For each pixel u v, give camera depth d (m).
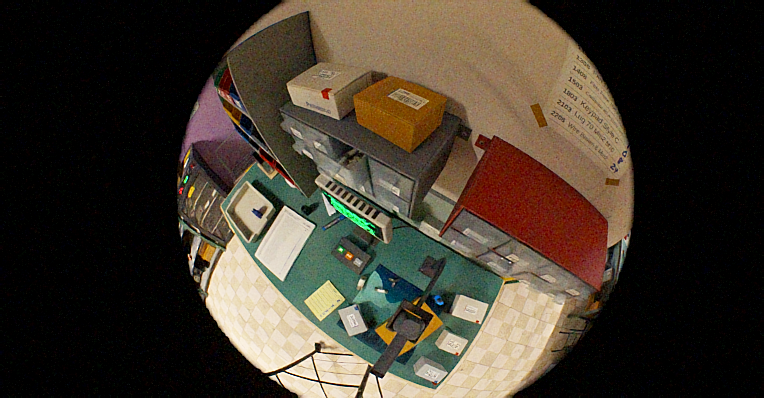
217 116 1.035
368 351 0.543
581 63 0.097
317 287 0.652
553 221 0.206
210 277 1.151
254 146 0.639
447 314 0.632
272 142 0.363
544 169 0.249
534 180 0.236
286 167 0.444
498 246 0.253
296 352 1.031
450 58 0.215
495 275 0.710
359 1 0.178
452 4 0.141
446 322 0.616
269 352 0.943
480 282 0.696
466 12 0.144
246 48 0.158
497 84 0.209
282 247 0.703
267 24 0.253
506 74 0.190
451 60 0.217
